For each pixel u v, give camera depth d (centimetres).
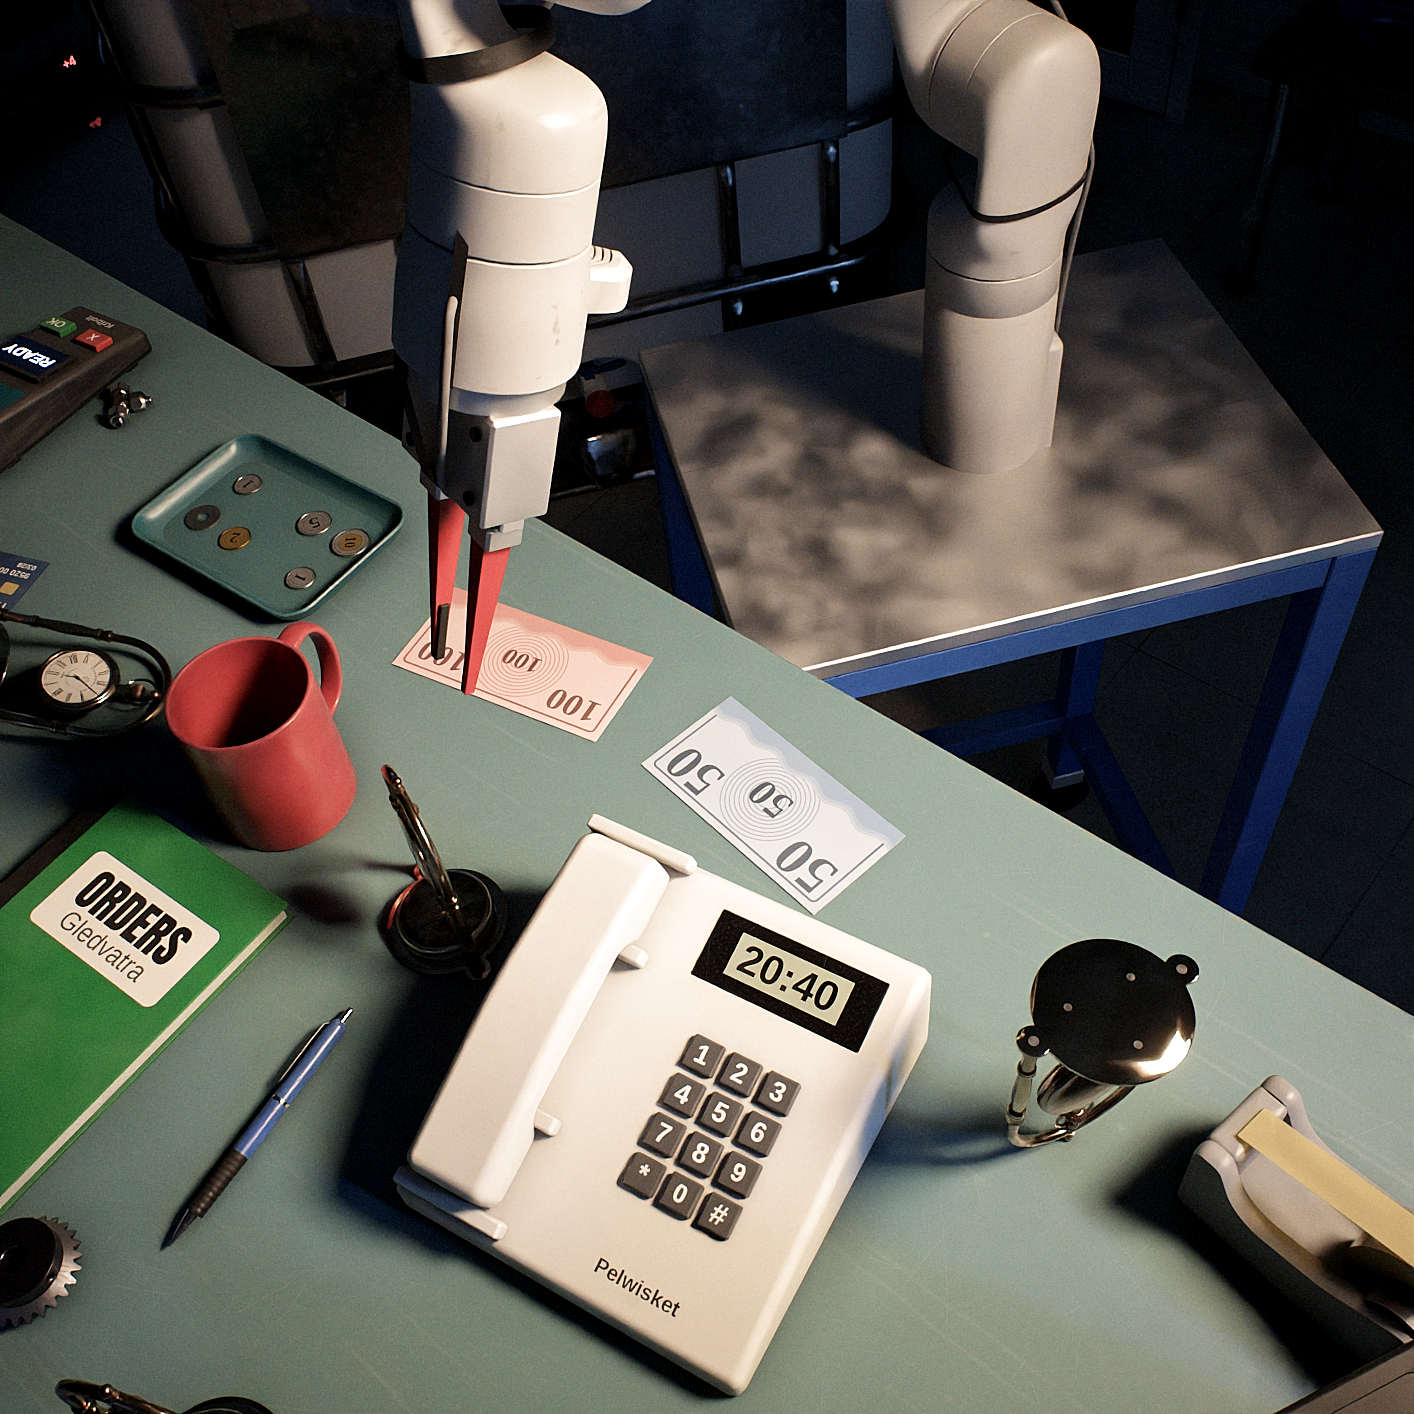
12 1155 75.9
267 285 198.2
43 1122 76.9
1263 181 238.0
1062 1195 71.8
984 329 104.1
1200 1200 69.1
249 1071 79.3
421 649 96.8
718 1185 69.5
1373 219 263.5
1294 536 107.7
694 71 186.6
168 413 114.0
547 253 55.4
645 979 74.2
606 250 64.6
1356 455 227.9
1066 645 108.9
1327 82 218.9
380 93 178.5
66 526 107.0
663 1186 70.0
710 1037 72.3
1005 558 108.7
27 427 110.8
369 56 175.0
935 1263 70.3
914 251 268.6
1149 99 287.2
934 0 90.9
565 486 235.0
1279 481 111.2
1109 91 291.7
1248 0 262.6
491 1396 68.3
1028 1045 62.4
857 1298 69.6
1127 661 206.9
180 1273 72.9
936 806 86.2
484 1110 69.7
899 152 221.0
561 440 230.4
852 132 199.8
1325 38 223.0
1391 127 260.5
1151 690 203.4
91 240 292.3
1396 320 246.4
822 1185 68.5
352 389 212.1
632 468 233.7
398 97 179.4
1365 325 246.3
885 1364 67.7
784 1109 69.9
